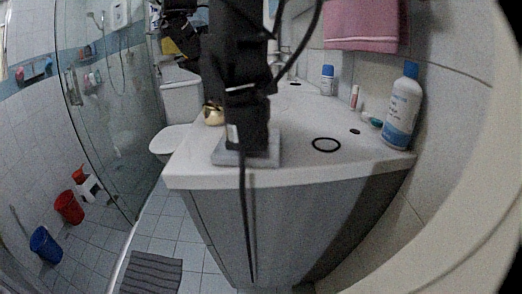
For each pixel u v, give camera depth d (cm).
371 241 31.0
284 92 53.7
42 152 68.8
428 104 16.3
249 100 18.9
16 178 36.5
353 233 31.5
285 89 57.8
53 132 82.4
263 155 20.3
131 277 62.9
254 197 22.8
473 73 5.7
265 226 26.9
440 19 7.7
